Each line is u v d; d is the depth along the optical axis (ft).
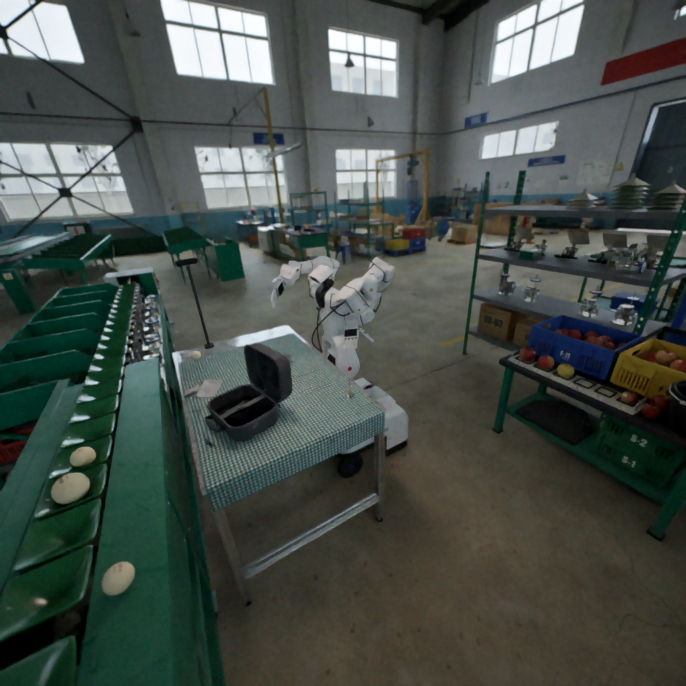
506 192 47.192
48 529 3.011
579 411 7.578
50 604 2.543
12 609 2.425
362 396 5.168
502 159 46.495
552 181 41.564
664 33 30.426
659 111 32.714
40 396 5.491
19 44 29.586
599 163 36.890
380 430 4.878
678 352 5.971
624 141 34.628
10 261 18.808
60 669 2.116
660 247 7.290
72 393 5.148
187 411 5.036
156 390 5.092
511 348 9.856
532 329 7.102
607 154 36.115
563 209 7.904
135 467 3.635
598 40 34.482
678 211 6.088
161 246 38.938
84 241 27.767
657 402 5.225
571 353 6.545
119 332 7.427
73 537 3.028
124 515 3.086
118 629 2.271
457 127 51.535
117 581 2.397
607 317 8.290
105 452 3.868
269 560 4.700
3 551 2.839
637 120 33.375
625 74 33.314
